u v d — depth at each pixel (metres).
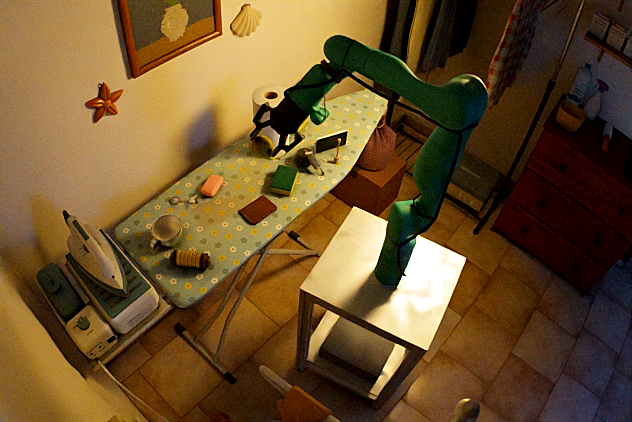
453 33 2.112
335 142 1.589
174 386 1.879
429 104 0.812
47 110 1.016
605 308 2.186
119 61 1.122
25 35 0.835
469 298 2.236
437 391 1.914
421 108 0.841
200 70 1.396
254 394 1.886
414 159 2.866
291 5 1.535
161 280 1.244
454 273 1.392
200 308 2.145
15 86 0.892
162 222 1.335
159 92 1.314
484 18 2.159
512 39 1.668
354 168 2.368
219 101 1.562
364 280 1.367
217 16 1.283
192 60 1.342
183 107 1.437
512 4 1.981
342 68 0.953
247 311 2.151
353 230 1.485
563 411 1.810
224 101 1.583
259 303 2.181
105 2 0.966
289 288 2.243
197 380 1.908
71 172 1.202
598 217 1.887
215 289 2.217
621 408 1.778
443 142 0.909
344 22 1.858
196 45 1.291
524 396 1.879
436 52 1.992
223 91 1.546
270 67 1.668
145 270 1.268
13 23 0.788
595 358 1.986
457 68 2.502
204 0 1.212
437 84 2.684
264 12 1.454
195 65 1.365
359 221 1.509
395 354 1.883
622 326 2.104
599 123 1.924
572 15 1.764
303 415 0.468
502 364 1.995
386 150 2.248
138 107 1.280
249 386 1.909
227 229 1.369
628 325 2.106
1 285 0.826
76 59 1.002
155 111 1.347
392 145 2.250
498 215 2.413
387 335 1.280
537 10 1.785
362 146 1.635
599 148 1.792
